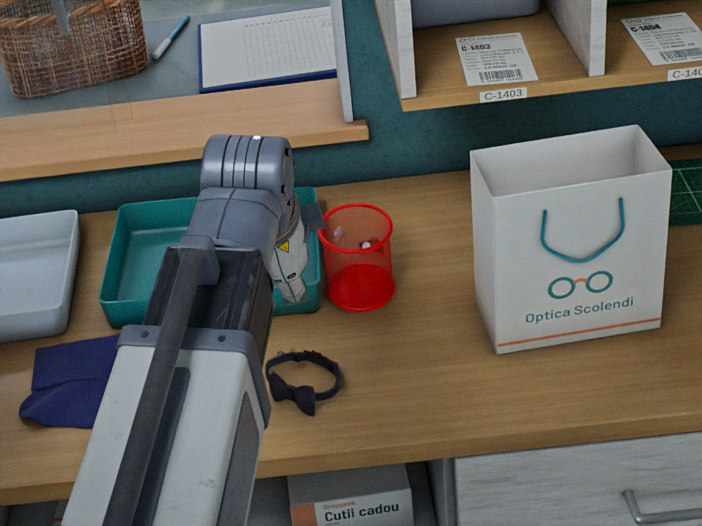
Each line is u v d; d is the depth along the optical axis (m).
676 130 1.421
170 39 1.716
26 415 1.115
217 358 0.622
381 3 1.193
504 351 1.127
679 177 1.359
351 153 1.421
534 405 1.063
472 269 1.254
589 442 1.047
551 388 1.080
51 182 1.427
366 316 1.204
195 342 0.632
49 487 1.052
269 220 0.747
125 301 1.204
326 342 1.175
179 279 0.640
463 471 1.064
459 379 1.105
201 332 0.637
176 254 0.706
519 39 1.157
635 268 1.092
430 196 1.390
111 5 1.578
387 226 1.214
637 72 1.069
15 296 1.303
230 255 0.697
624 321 1.125
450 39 1.177
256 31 1.696
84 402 1.135
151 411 0.567
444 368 1.121
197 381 0.611
